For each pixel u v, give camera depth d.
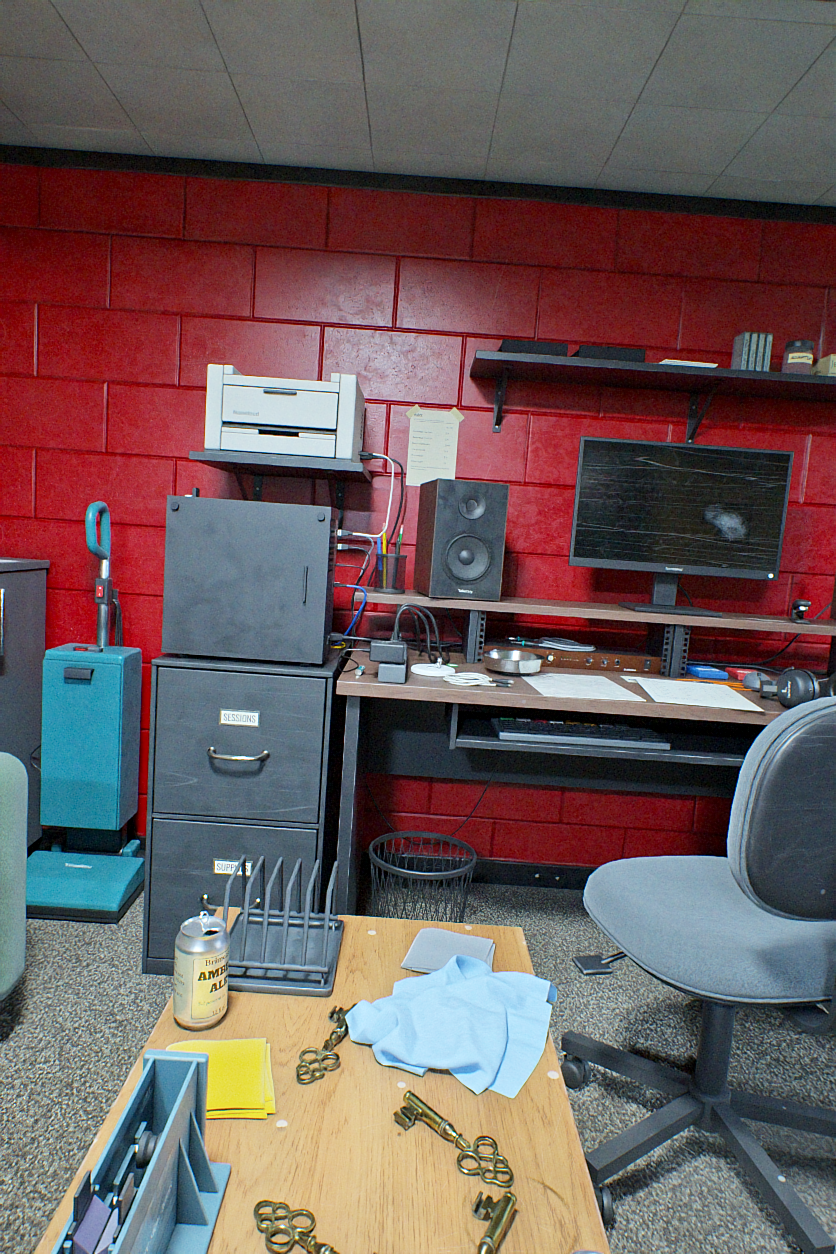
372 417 2.284
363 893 2.314
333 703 1.797
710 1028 1.350
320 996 1.062
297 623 1.762
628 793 2.414
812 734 1.001
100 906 2.024
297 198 2.214
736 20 1.476
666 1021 1.786
